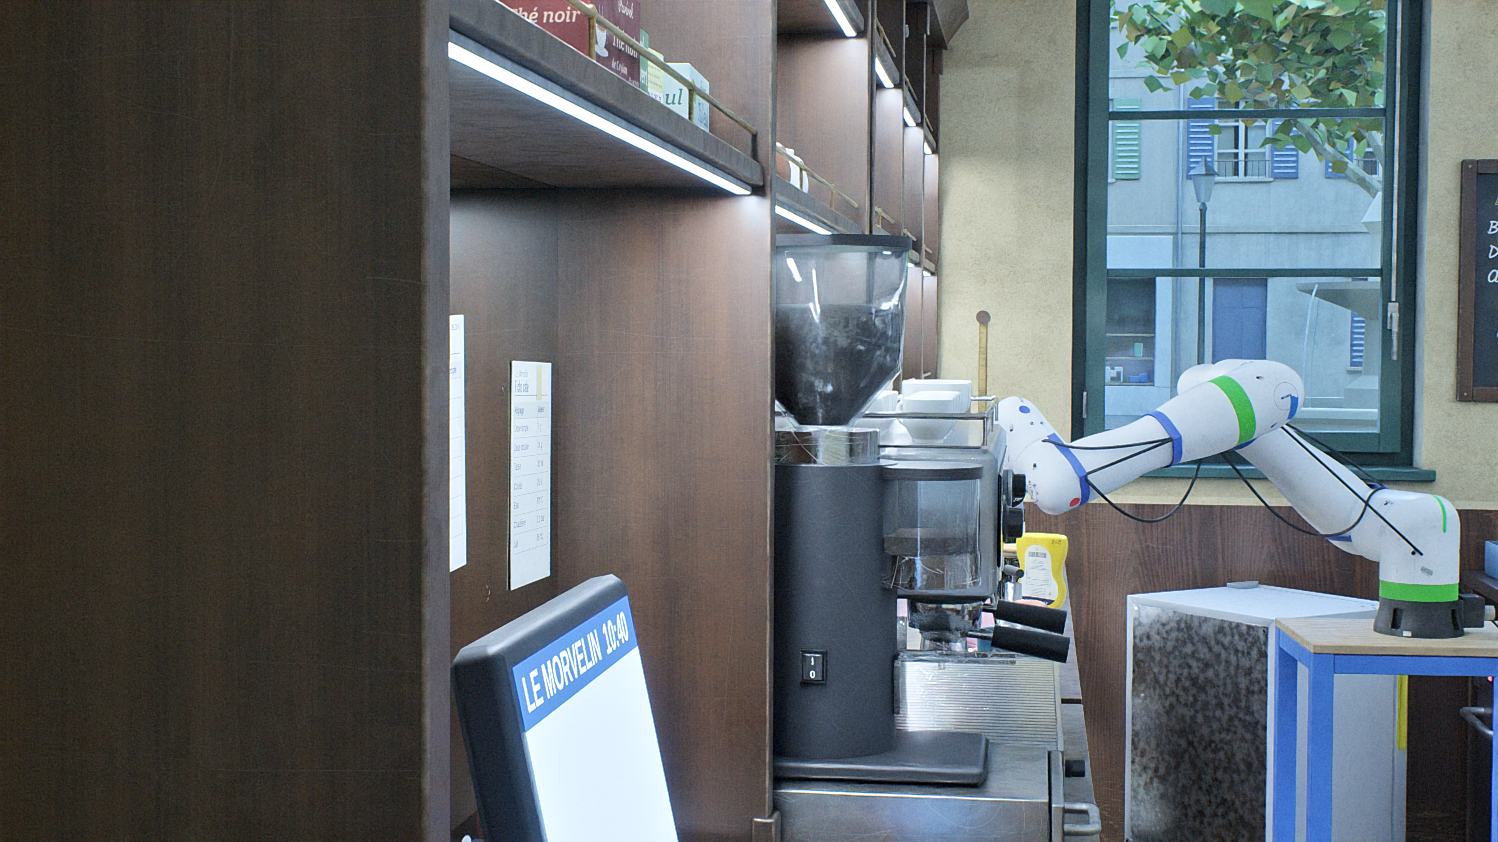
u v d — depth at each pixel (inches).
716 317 78.49
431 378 34.36
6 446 35.29
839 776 82.45
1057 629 109.92
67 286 35.01
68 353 35.06
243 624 34.80
